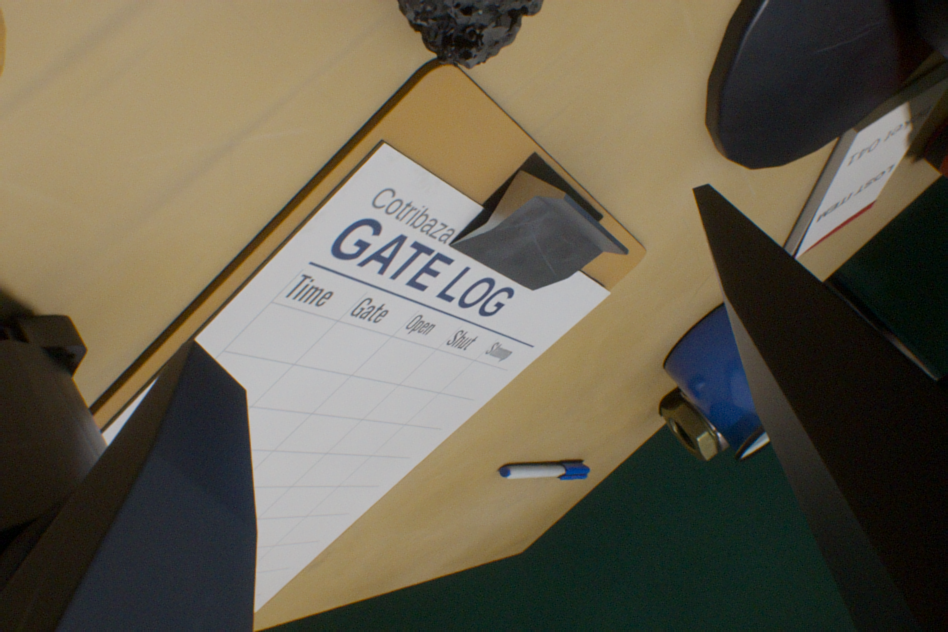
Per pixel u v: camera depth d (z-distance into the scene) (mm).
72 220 207
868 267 1352
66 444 198
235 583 93
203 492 90
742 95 350
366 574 577
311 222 254
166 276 242
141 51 184
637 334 537
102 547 77
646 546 1467
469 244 313
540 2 219
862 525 52
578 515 1528
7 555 170
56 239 209
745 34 317
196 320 259
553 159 315
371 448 408
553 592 1534
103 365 255
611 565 1491
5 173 187
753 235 75
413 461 454
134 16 178
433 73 240
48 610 73
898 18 367
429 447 452
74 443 200
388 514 511
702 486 1434
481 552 730
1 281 209
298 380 319
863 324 64
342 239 270
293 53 209
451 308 349
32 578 77
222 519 92
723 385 583
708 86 347
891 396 58
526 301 385
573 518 1531
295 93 219
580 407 582
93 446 206
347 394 351
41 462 190
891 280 1335
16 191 192
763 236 75
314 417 349
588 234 343
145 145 204
